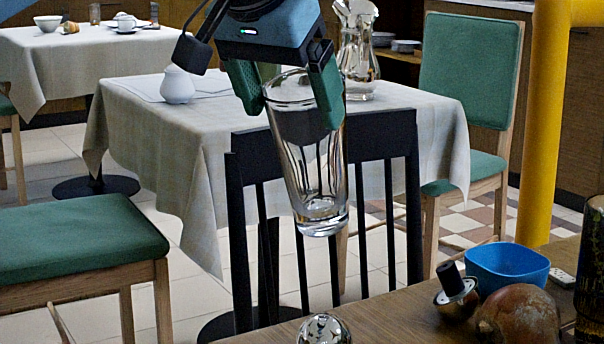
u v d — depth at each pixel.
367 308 0.923
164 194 1.890
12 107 3.399
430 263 2.427
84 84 3.330
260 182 1.174
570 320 0.894
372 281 2.899
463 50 2.738
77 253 1.777
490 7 3.945
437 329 0.873
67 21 3.569
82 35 3.502
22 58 3.157
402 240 3.304
